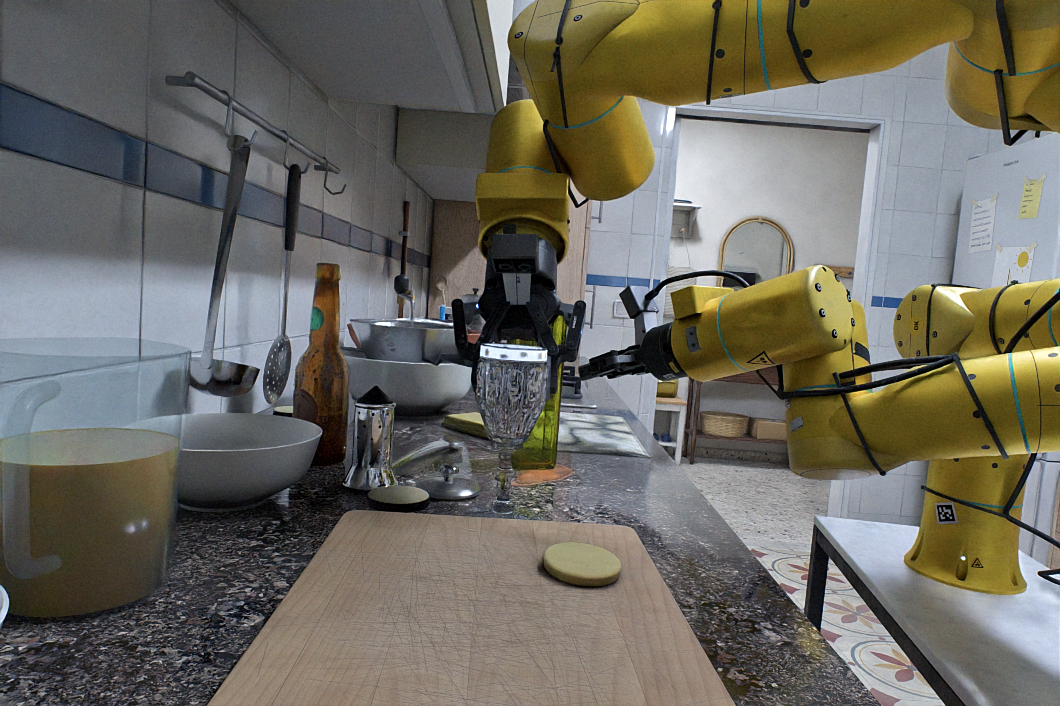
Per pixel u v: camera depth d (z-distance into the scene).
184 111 0.802
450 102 1.267
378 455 0.702
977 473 0.982
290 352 1.044
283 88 1.094
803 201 5.222
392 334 1.068
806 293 0.739
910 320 1.010
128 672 0.355
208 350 0.793
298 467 0.619
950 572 0.995
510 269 0.652
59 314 0.617
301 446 0.610
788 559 3.234
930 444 0.730
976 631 0.844
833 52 0.576
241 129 0.955
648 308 0.953
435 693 0.319
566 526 0.571
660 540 0.621
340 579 0.435
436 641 0.367
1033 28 0.501
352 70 1.121
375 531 0.526
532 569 0.475
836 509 3.378
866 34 0.558
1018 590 0.975
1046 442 0.676
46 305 0.600
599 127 0.709
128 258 0.716
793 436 0.814
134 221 0.721
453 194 2.452
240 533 0.560
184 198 0.818
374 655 0.348
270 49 1.033
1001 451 0.699
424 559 0.478
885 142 3.230
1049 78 0.553
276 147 1.084
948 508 1.007
